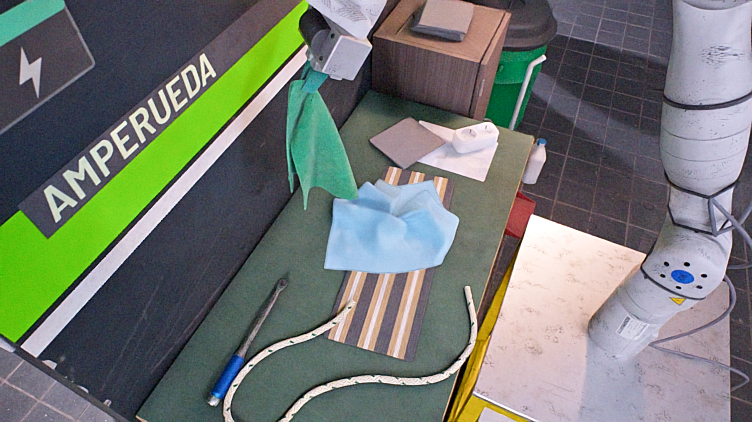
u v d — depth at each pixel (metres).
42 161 0.507
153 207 0.694
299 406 0.818
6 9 0.426
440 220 1.060
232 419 0.806
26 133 0.480
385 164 1.198
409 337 0.906
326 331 0.911
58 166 0.527
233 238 0.943
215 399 0.810
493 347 0.901
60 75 0.493
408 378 0.852
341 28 0.581
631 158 2.448
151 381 0.837
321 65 0.595
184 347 0.890
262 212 1.024
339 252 1.027
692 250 0.652
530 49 2.013
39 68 0.470
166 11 0.598
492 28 1.311
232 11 0.716
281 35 0.864
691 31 0.530
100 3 0.510
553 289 0.982
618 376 0.871
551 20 2.099
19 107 0.464
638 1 3.473
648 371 0.878
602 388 0.856
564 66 2.945
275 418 0.814
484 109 1.568
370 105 1.342
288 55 0.911
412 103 1.351
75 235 0.579
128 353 0.750
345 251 1.025
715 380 0.869
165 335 0.831
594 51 3.055
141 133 0.624
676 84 0.554
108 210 0.615
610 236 2.133
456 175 1.179
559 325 0.932
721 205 0.606
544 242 1.056
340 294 0.961
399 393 0.844
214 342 0.897
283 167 1.048
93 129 0.554
